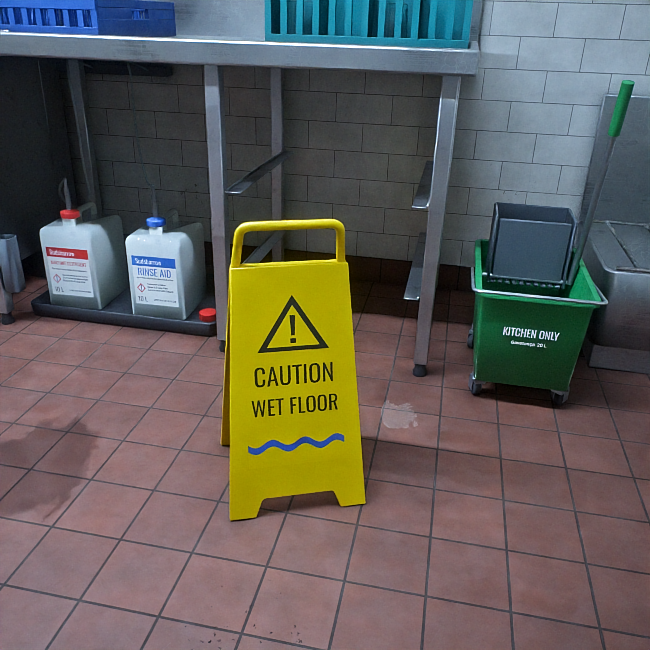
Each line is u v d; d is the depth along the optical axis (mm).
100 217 2238
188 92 2367
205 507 1352
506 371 1690
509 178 2262
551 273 1816
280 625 1096
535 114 2157
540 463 1518
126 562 1212
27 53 1670
